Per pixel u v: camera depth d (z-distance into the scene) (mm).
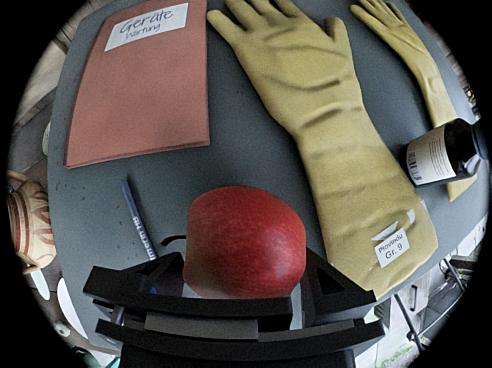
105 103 162
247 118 173
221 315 64
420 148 137
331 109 154
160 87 164
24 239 174
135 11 181
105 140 158
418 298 815
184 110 161
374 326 52
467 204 167
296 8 173
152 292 80
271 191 166
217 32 186
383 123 176
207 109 172
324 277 107
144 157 168
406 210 145
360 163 155
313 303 90
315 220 164
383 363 1011
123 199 163
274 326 70
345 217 150
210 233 94
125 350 51
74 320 281
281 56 155
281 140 171
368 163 154
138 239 160
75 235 158
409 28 183
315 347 51
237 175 167
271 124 173
